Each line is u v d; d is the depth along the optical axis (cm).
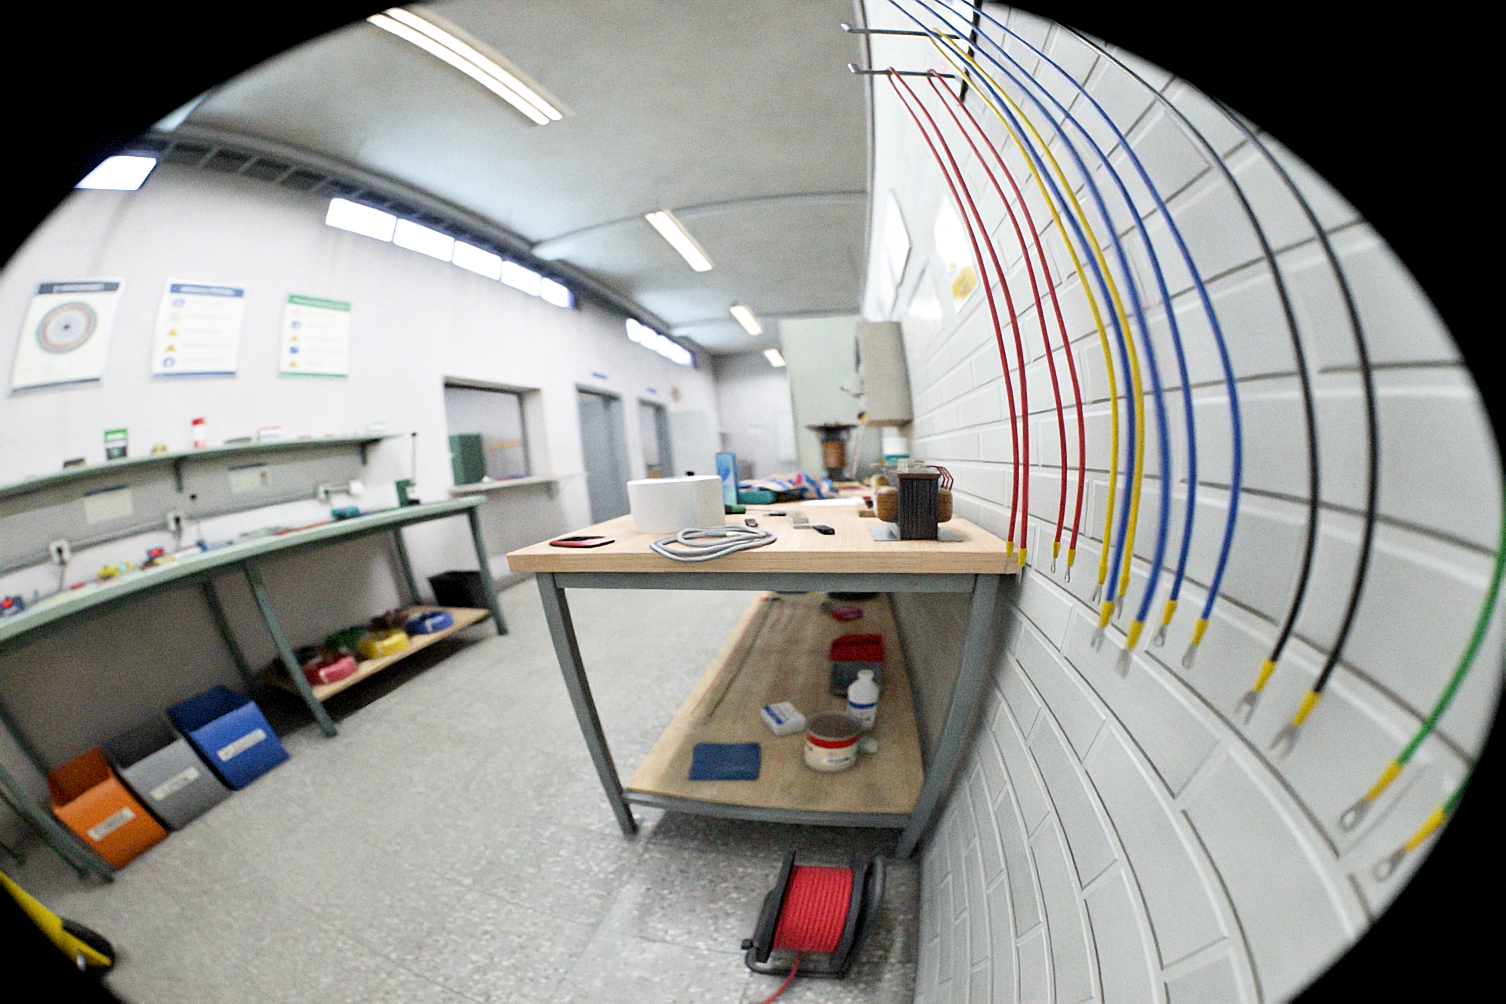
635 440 543.5
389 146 99.9
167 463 104.6
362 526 146.8
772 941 47.4
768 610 200.5
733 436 921.4
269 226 93.9
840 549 56.3
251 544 106.3
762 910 66.5
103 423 70.6
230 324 108.6
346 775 108.8
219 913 38.7
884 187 70.1
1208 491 17.3
